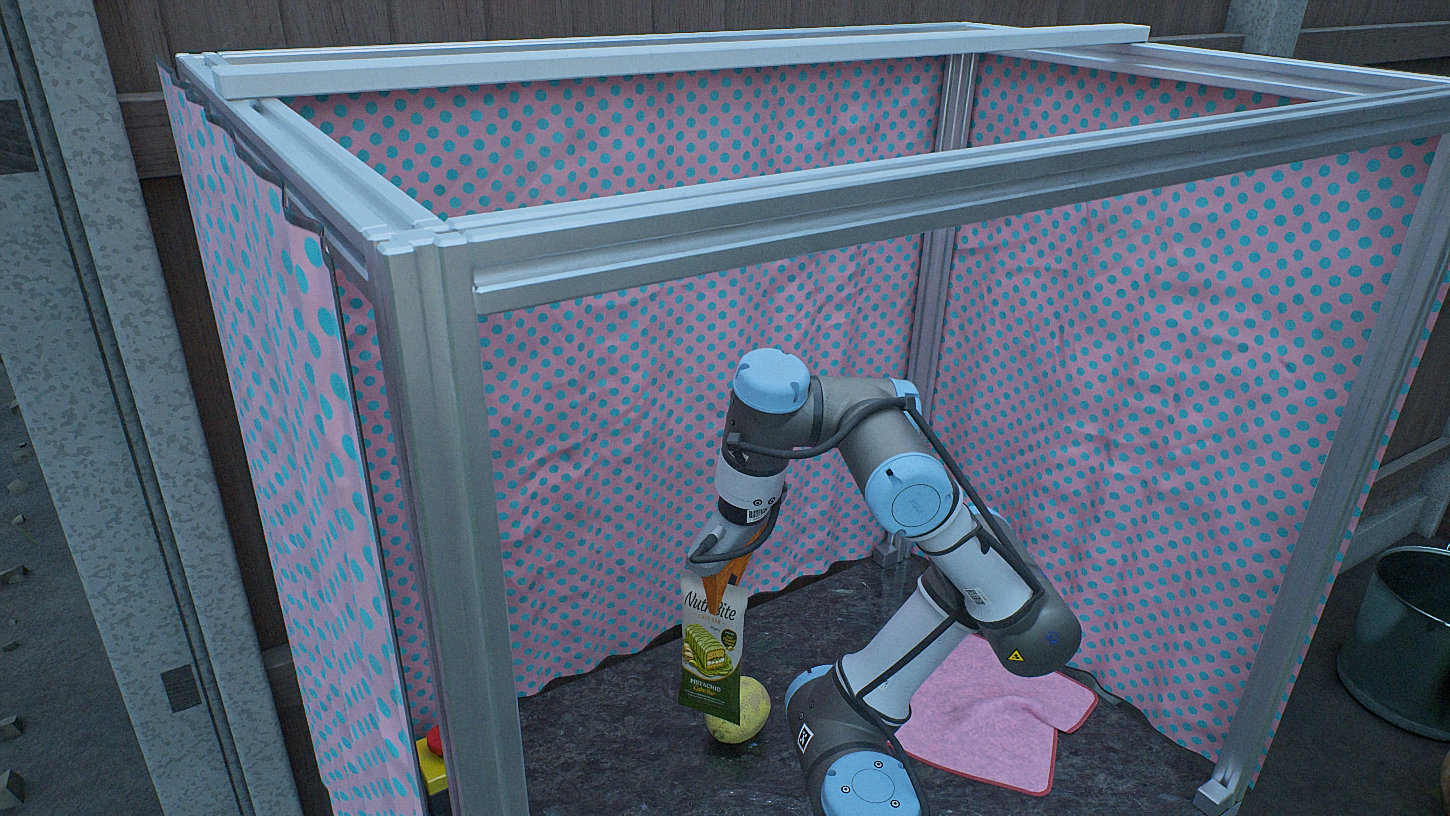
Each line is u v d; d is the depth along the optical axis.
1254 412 1.012
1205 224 1.015
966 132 1.236
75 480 0.983
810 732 0.942
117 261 0.838
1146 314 1.089
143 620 1.079
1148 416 1.128
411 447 0.348
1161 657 1.196
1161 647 1.193
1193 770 1.162
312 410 0.467
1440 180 0.791
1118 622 1.234
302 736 1.233
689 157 1.077
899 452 0.703
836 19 1.232
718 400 1.232
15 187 0.859
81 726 2.363
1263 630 1.070
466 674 0.402
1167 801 1.120
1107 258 1.116
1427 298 0.834
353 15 0.933
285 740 1.223
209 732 1.179
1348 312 0.912
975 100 1.229
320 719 0.908
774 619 1.401
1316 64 0.854
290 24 0.911
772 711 1.236
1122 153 0.509
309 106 0.834
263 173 0.413
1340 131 0.642
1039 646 0.791
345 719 0.735
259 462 0.779
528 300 0.349
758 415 0.777
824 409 0.789
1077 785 1.138
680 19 1.120
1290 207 0.938
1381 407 0.870
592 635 1.268
